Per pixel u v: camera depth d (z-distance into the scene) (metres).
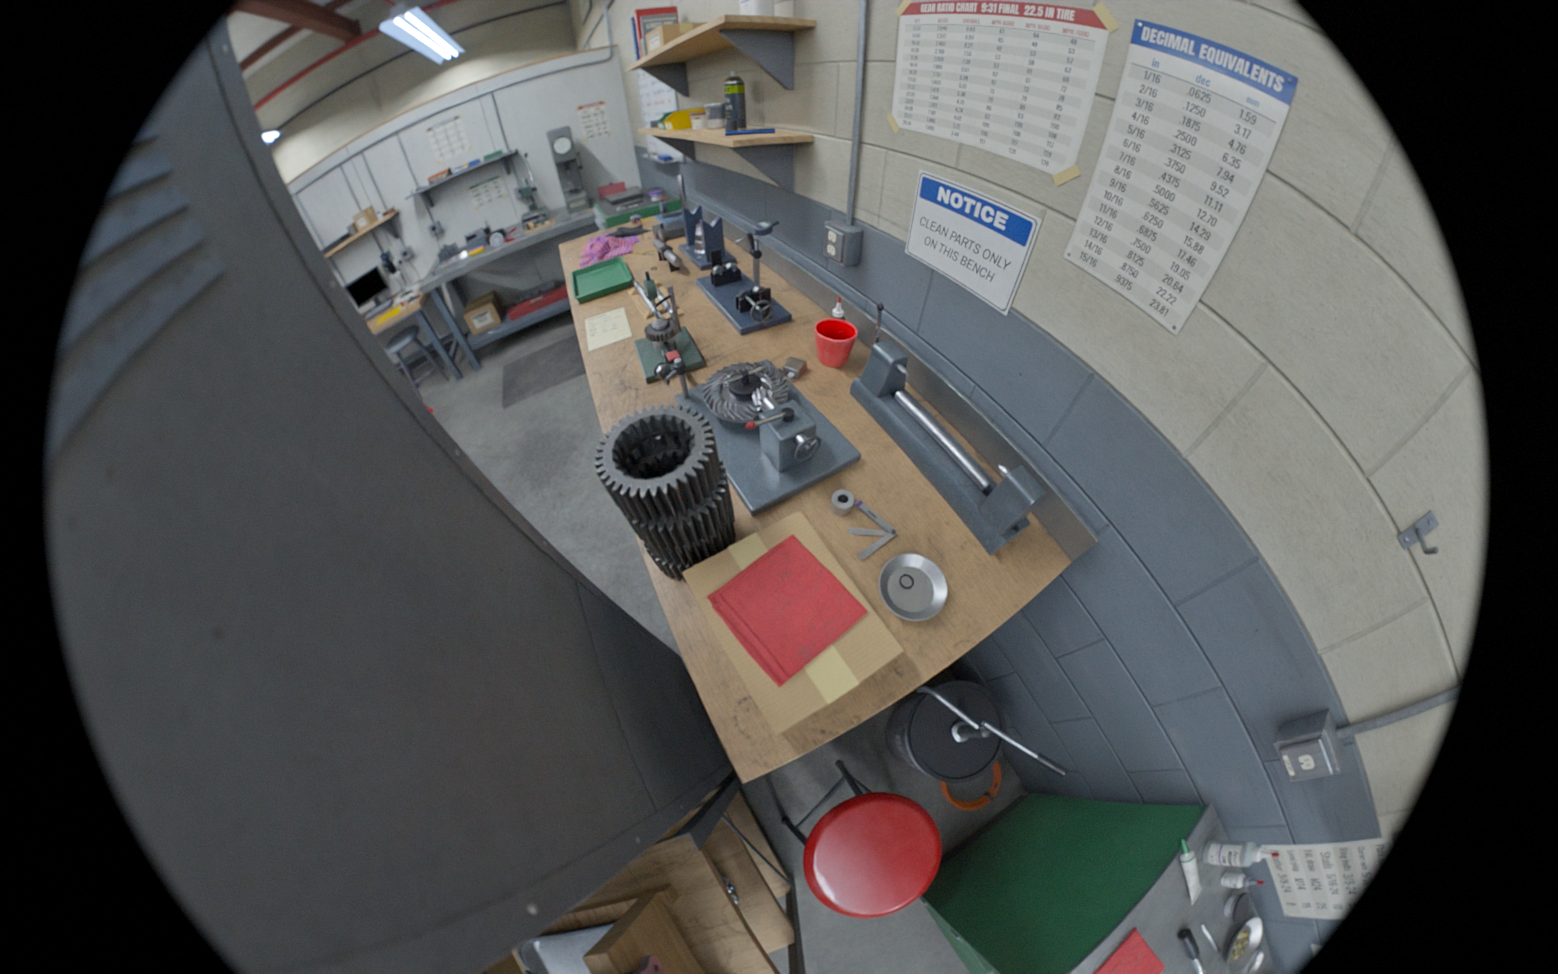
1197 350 0.323
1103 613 0.624
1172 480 0.424
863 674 0.459
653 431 0.536
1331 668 0.160
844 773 1.039
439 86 2.261
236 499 0.081
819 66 0.631
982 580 0.644
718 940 0.380
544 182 2.259
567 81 1.712
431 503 0.275
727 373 0.854
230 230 0.063
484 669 0.256
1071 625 0.720
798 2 0.522
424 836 0.108
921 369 0.875
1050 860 0.575
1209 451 0.350
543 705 0.318
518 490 1.898
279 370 0.119
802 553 0.555
